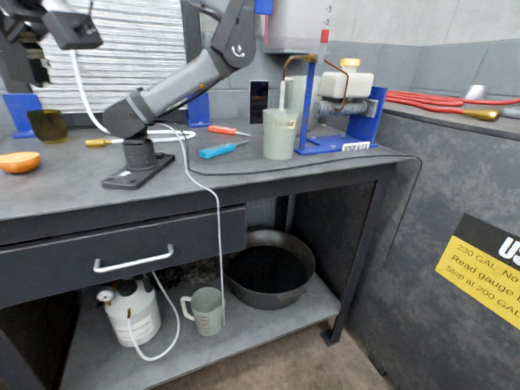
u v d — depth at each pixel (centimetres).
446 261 69.6
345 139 81.5
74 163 59.0
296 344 113.0
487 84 113.0
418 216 75.1
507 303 58.7
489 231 59.4
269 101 116.9
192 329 94.8
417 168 73.0
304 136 69.0
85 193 46.1
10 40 46.4
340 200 107.3
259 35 102.3
